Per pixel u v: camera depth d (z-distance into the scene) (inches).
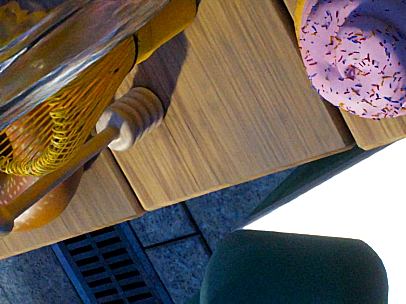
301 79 19.00
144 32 18.25
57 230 23.74
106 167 22.21
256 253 3.90
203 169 20.97
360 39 15.51
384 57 15.48
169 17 18.78
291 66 18.99
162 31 18.68
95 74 17.73
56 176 18.91
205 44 19.69
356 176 27.24
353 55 15.69
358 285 3.80
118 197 22.40
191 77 20.17
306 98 19.12
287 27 18.73
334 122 19.06
